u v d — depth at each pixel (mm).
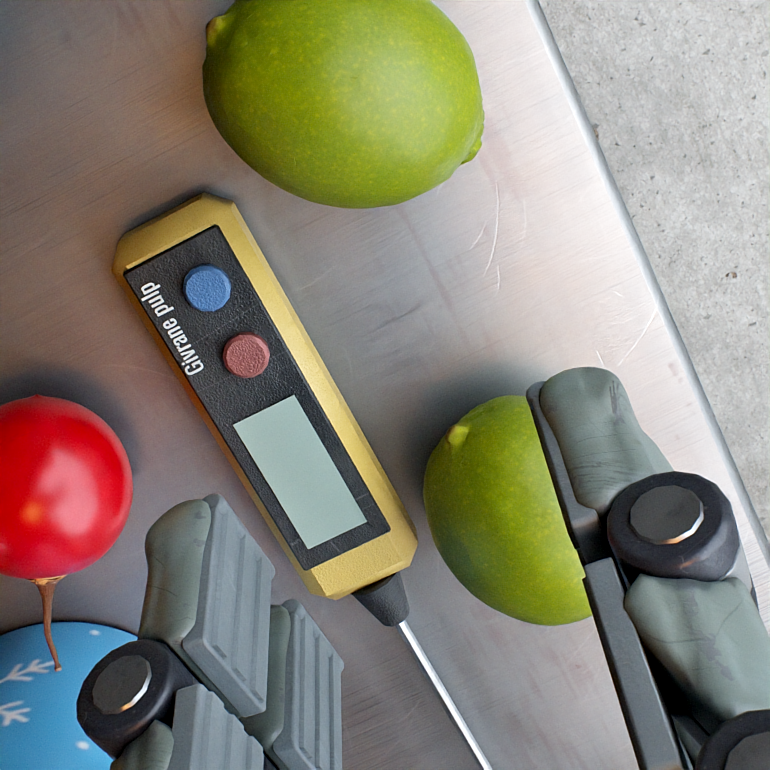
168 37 298
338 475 320
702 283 1268
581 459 141
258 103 249
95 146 307
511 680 377
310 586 340
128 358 330
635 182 1223
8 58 298
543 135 312
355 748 384
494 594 307
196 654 147
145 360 330
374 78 245
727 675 114
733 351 1299
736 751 105
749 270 1265
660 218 1238
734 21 1166
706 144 1211
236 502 348
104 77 301
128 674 144
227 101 254
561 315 331
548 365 336
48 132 305
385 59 245
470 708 380
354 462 323
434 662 373
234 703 154
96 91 302
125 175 310
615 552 129
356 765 386
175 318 302
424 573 360
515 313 330
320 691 177
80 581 356
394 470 347
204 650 146
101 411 335
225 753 140
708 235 1248
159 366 331
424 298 327
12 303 322
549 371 337
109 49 298
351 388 336
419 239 321
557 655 374
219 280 295
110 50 298
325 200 269
